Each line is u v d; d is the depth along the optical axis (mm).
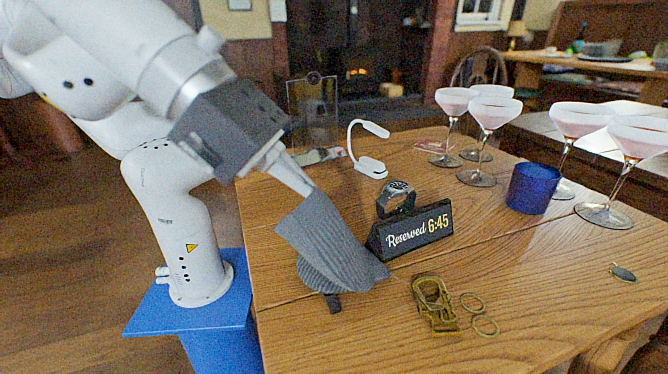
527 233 490
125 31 220
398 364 307
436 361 309
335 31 4008
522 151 1023
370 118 3608
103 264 1487
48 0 213
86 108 280
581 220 519
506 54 2900
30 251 1583
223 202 1981
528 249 456
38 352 1090
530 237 481
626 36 2902
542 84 3321
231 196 2049
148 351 1086
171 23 235
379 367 305
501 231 496
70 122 2734
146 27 223
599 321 347
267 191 628
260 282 408
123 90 298
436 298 379
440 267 427
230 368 657
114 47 223
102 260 1512
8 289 1356
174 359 1058
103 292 1330
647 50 2780
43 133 2856
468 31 3842
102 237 1677
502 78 1534
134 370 1027
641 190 732
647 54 2782
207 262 551
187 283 551
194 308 561
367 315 359
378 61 3719
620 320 347
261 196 610
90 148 2905
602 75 3146
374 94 4164
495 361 308
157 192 442
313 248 310
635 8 2803
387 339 332
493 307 366
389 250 436
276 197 605
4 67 449
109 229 1742
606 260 433
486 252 452
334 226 306
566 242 469
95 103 282
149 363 1047
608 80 3048
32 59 260
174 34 233
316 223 304
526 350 318
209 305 566
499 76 4361
